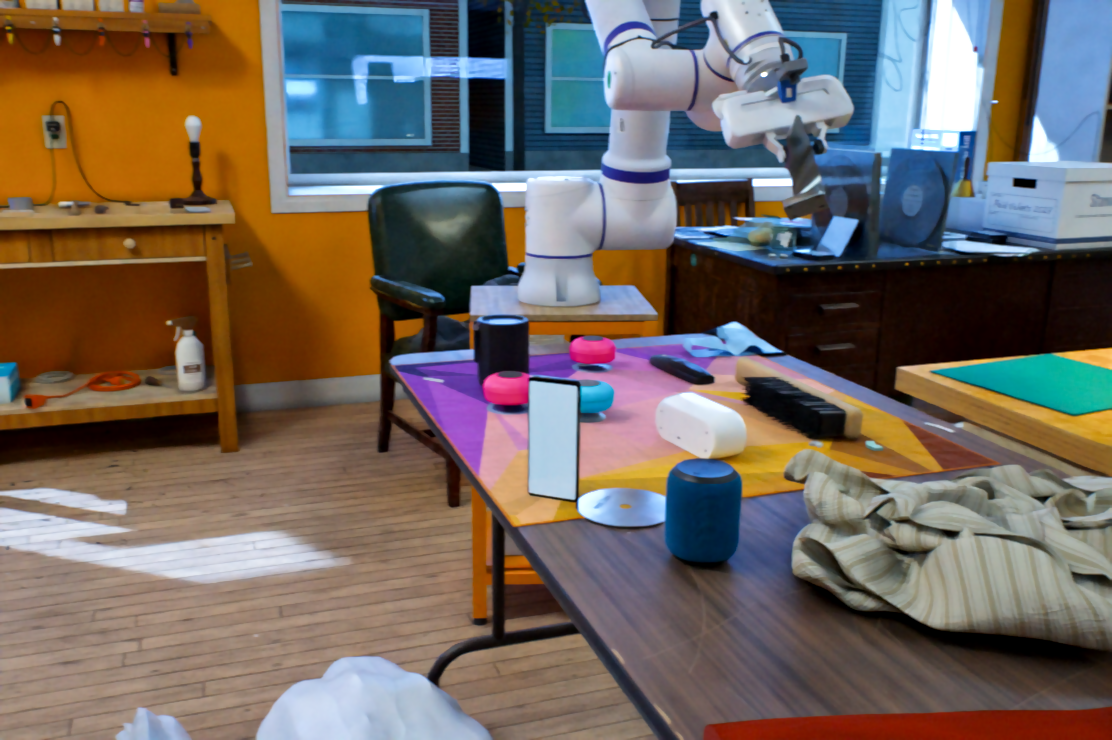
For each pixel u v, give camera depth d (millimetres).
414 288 3018
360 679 1510
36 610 2453
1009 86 4852
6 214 3163
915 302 3176
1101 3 4348
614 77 1649
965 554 923
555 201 2258
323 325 4059
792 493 1266
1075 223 3307
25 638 2325
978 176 4913
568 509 1207
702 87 1667
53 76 3538
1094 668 876
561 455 1219
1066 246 3317
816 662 881
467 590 2573
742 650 900
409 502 3138
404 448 3629
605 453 1402
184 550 2789
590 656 2270
